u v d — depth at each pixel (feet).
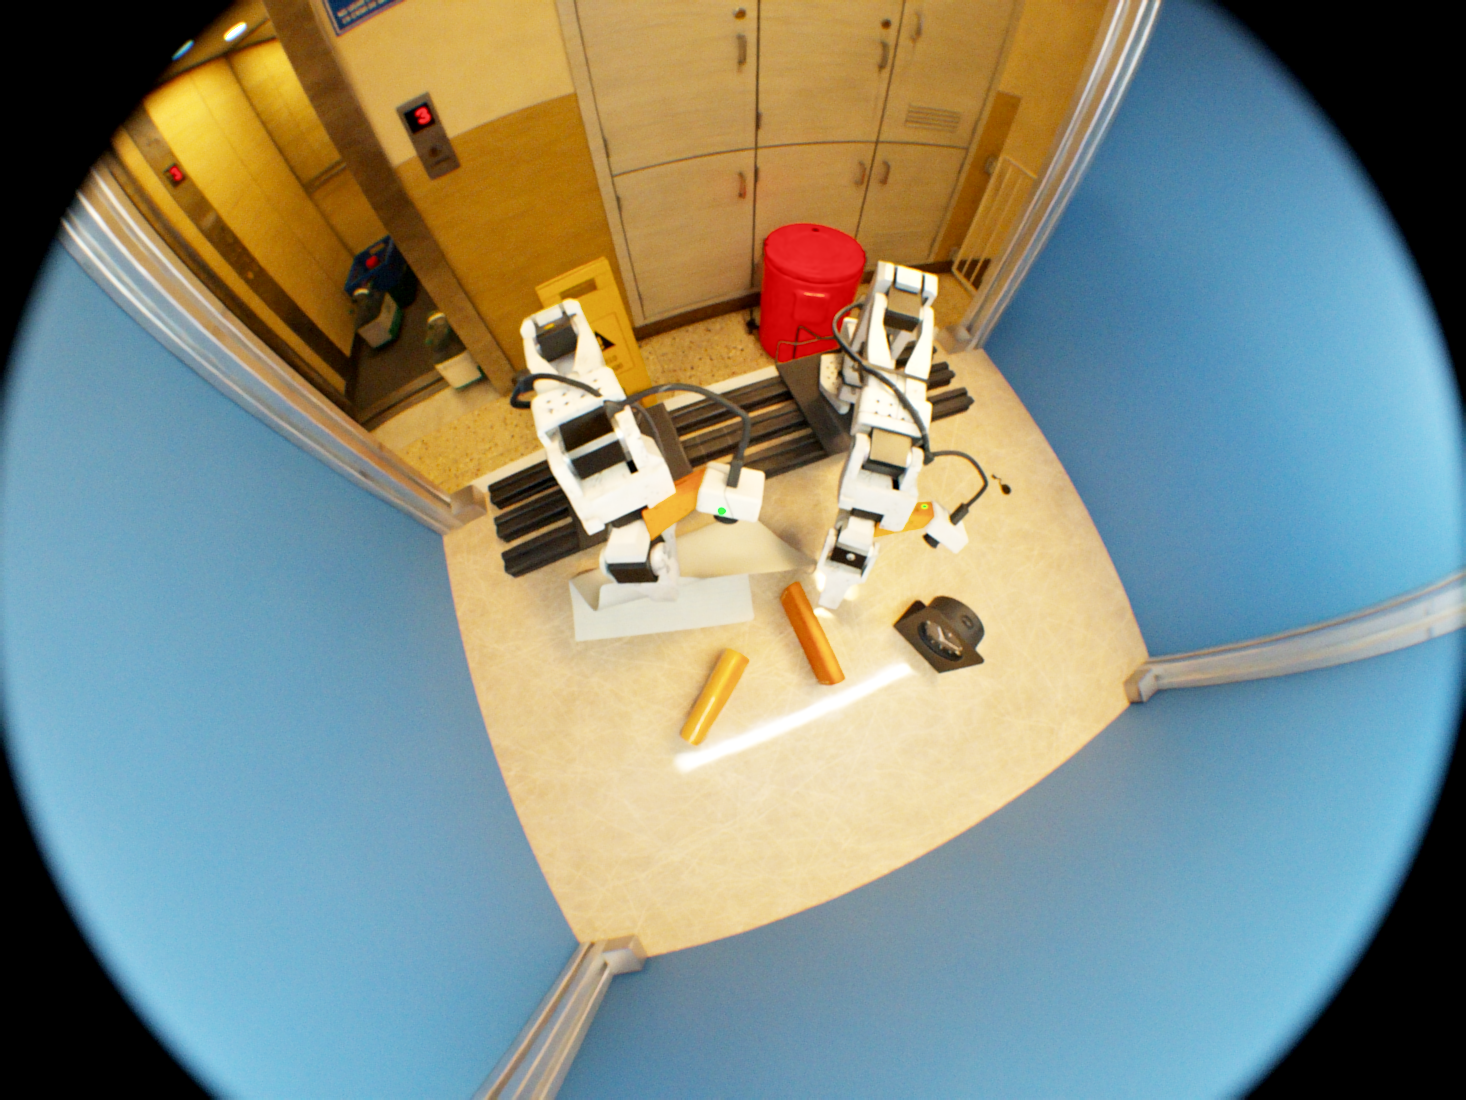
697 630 1.674
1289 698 0.602
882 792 1.484
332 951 0.413
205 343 0.458
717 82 2.426
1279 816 0.348
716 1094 0.505
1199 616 1.214
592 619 1.688
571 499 0.794
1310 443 0.524
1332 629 0.483
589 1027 0.845
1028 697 1.559
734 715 1.583
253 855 0.381
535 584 1.734
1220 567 1.063
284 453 0.861
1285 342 0.494
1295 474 0.621
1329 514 0.497
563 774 1.522
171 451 0.426
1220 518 1.019
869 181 3.952
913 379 0.983
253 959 0.223
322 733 0.747
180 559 0.443
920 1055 0.469
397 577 1.345
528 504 1.726
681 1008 0.910
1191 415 1.022
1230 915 0.273
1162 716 1.207
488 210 2.901
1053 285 1.399
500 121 2.123
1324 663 0.507
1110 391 1.381
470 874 1.016
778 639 1.659
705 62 2.192
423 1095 0.280
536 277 3.889
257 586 0.679
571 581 1.546
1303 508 0.613
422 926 0.706
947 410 1.834
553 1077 0.555
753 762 1.533
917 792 1.477
